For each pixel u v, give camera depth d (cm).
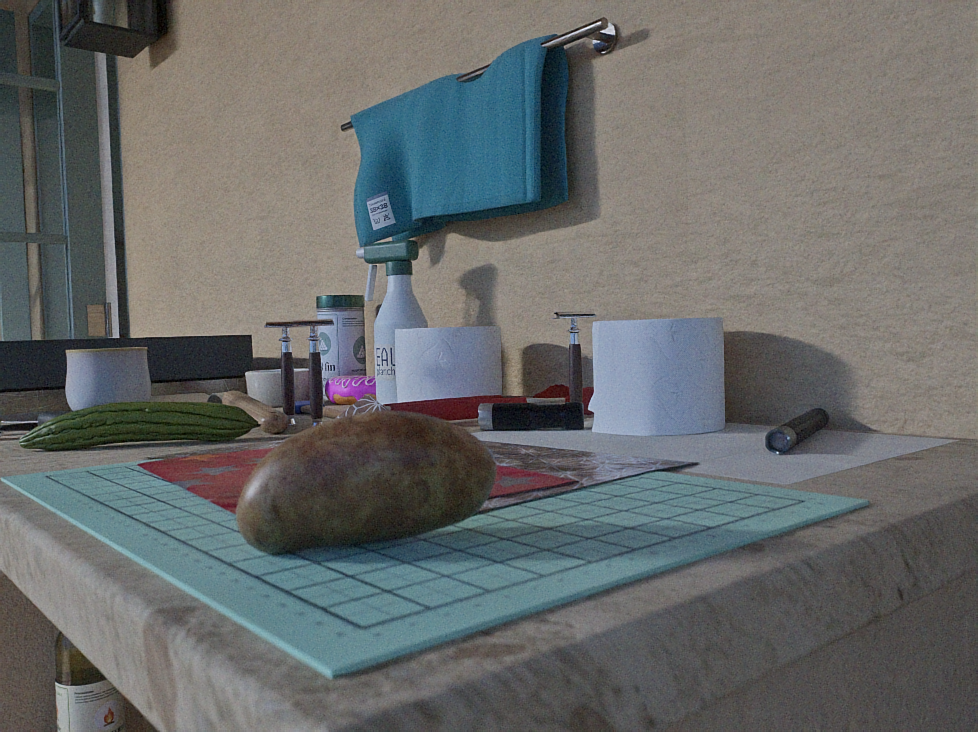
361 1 126.4
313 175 140.4
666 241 85.1
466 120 100.7
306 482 32.8
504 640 24.8
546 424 75.6
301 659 23.7
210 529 39.4
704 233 81.6
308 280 143.5
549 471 52.0
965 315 63.9
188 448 71.0
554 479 48.1
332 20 133.2
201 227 178.7
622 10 88.0
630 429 70.8
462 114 101.4
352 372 120.4
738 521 37.9
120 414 72.2
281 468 33.1
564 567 31.4
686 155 82.7
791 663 31.7
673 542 34.5
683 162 83.1
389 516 33.6
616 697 25.2
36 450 72.7
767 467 53.1
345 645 24.1
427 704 21.0
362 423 33.9
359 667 23.0
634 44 87.0
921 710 42.3
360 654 23.4
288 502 32.8
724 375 80.6
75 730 96.7
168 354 128.6
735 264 79.1
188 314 186.9
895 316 67.9
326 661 23.0
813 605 32.5
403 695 21.2
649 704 26.2
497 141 94.0
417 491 33.4
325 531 33.3
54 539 39.5
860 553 34.9
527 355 102.0
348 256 133.0
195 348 131.3
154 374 127.3
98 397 90.6
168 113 190.3
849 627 34.3
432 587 29.4
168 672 26.4
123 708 100.8
